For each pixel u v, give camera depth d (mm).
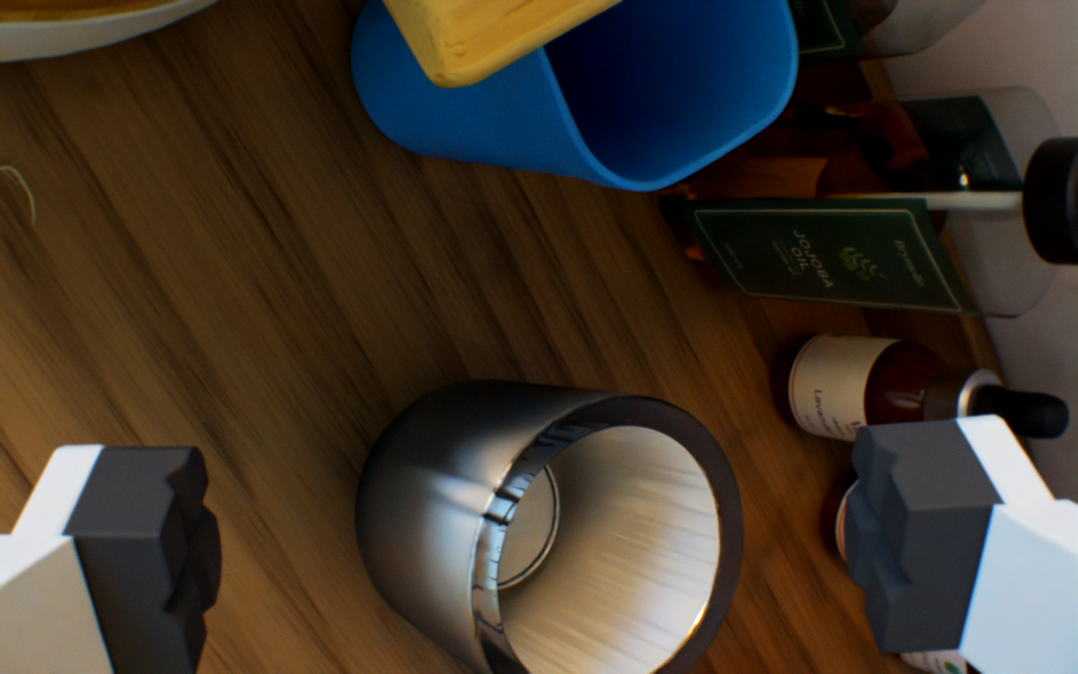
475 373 329
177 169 280
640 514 303
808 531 406
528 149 241
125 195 273
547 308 340
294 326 299
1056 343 364
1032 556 100
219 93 284
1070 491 401
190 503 114
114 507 106
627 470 302
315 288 302
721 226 333
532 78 221
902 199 273
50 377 267
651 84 281
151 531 103
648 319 360
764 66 255
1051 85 306
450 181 320
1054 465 399
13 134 257
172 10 202
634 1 279
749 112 252
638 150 257
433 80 139
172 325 282
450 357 325
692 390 372
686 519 288
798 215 305
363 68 288
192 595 112
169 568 105
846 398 359
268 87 290
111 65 268
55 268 265
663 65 279
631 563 303
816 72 355
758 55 257
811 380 371
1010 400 321
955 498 105
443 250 321
